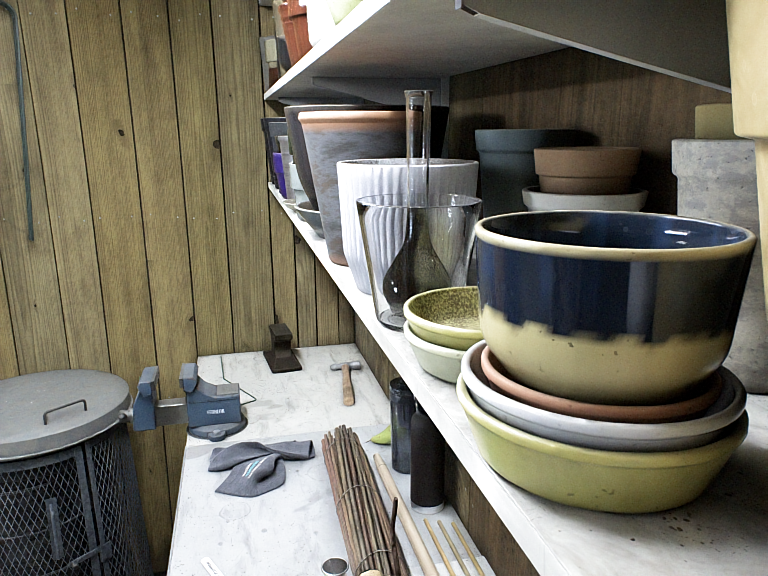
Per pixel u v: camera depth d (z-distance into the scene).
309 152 0.820
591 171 0.606
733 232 0.324
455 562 1.184
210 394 1.688
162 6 1.995
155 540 2.424
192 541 1.258
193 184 2.142
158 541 2.428
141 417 1.656
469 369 0.345
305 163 1.000
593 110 0.754
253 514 1.343
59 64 1.970
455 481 1.345
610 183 0.615
